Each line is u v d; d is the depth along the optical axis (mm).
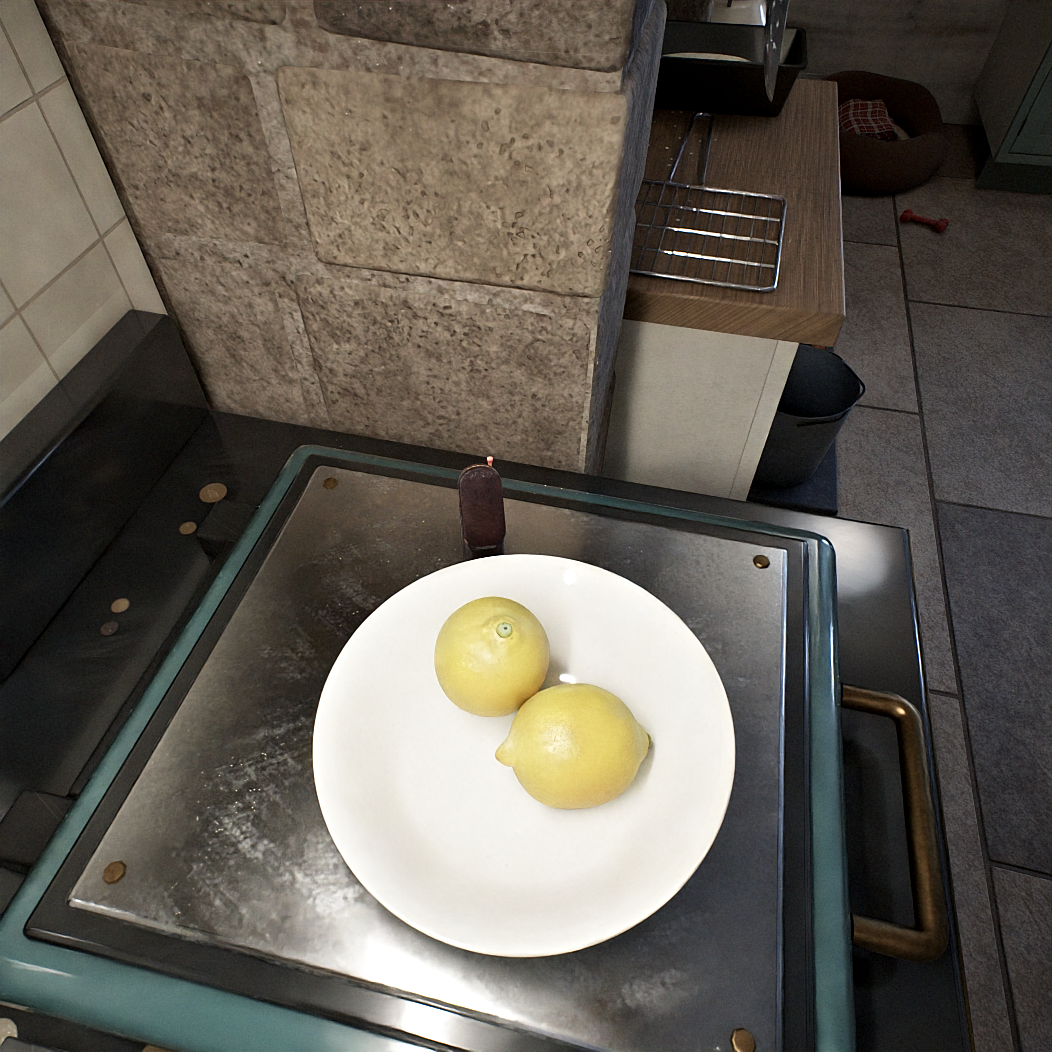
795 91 1136
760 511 654
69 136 564
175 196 613
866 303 2367
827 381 1827
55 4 527
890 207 2736
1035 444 1974
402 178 552
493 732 438
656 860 359
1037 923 1266
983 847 1343
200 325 710
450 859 383
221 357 733
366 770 395
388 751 414
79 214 584
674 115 1087
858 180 2718
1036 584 1695
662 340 859
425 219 572
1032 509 1834
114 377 597
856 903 458
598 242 555
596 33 457
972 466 1924
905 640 573
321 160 557
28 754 515
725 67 1034
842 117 2885
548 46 468
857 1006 426
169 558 619
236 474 679
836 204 929
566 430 702
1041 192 2780
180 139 575
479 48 480
